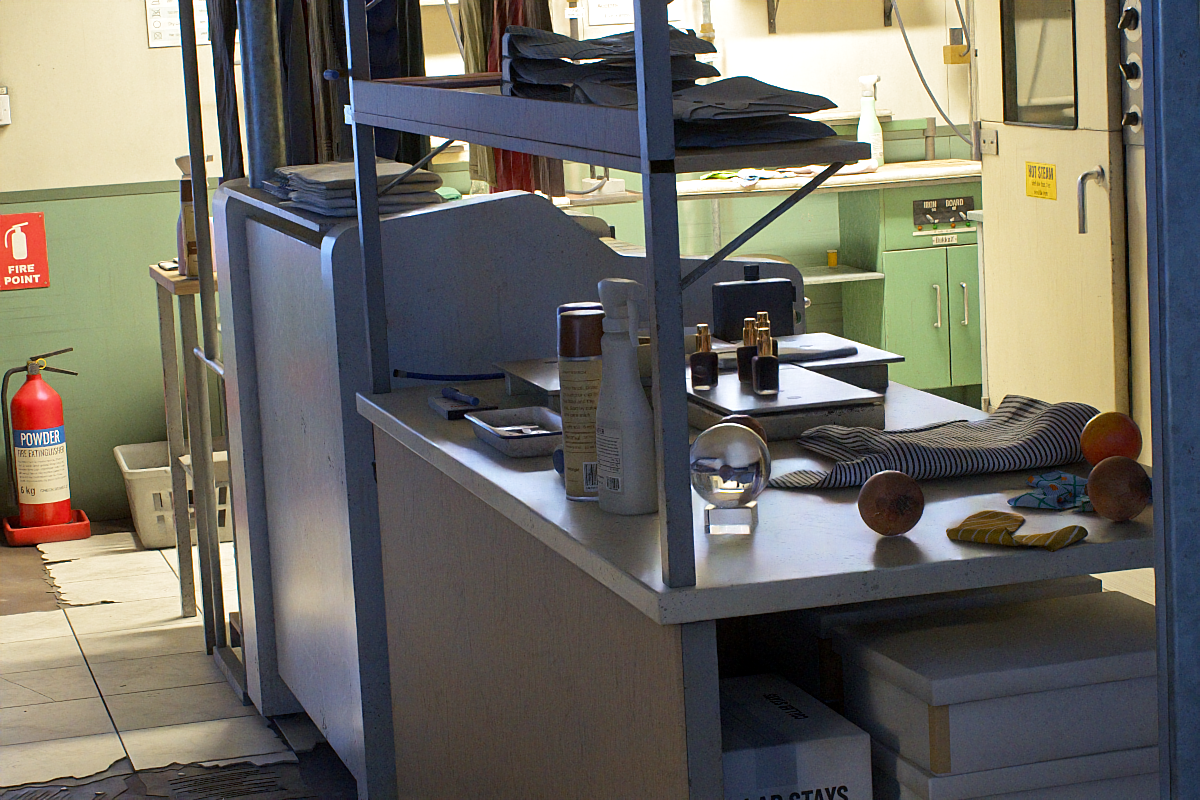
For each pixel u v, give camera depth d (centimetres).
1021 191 672.9
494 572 379.3
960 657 322.9
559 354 348.6
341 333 463.4
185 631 691.5
